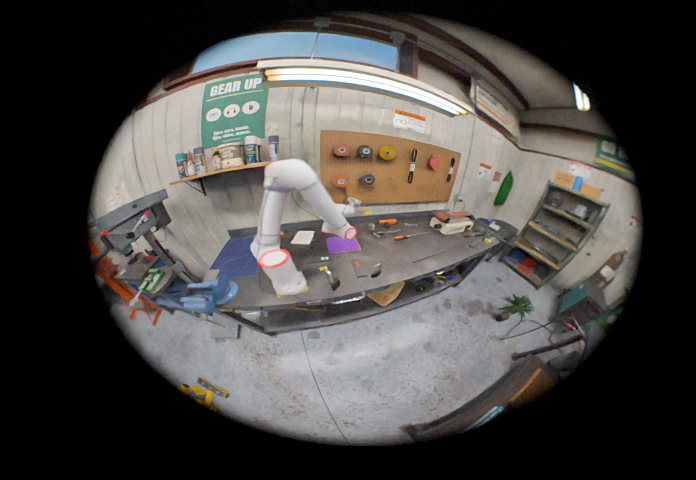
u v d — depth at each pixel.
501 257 1.859
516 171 1.624
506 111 0.861
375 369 0.641
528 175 1.442
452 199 1.502
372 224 1.120
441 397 0.305
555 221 1.177
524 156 1.368
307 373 0.551
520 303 0.794
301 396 0.328
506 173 1.610
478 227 1.590
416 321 1.096
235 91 0.312
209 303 0.291
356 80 0.371
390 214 1.280
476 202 1.725
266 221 0.482
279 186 0.444
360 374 0.593
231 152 0.490
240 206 0.820
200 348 0.407
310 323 0.879
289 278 0.487
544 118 0.700
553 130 0.708
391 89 0.444
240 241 0.843
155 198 0.344
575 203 0.812
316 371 0.583
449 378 0.474
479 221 1.822
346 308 1.055
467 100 0.858
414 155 1.000
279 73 0.225
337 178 0.915
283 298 0.501
